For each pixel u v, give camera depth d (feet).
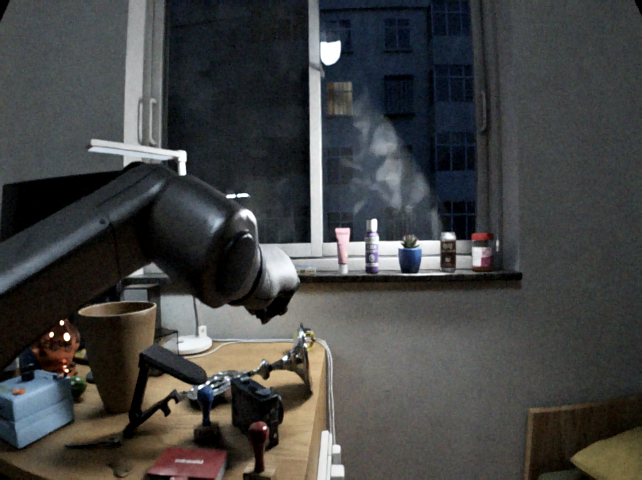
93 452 1.521
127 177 0.907
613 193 3.287
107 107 3.628
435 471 3.502
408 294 3.469
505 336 3.414
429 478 3.508
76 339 2.443
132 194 0.863
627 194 3.274
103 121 3.636
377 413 3.525
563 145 3.315
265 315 1.499
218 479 1.363
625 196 3.277
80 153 3.666
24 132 3.718
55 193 3.159
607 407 3.180
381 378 3.512
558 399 3.392
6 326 0.589
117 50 3.602
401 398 3.504
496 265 3.751
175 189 0.876
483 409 3.450
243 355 3.049
